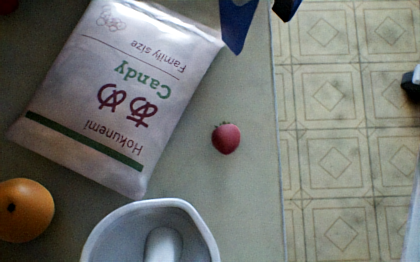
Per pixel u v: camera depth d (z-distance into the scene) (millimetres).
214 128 554
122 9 554
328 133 1444
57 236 526
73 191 537
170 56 538
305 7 1524
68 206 533
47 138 524
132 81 526
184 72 537
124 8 555
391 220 1397
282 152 1430
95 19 547
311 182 1414
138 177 518
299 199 1403
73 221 530
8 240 496
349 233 1387
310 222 1390
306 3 1527
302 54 1493
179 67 536
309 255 1372
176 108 532
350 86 1475
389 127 1452
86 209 533
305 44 1500
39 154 544
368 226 1392
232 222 534
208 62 552
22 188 490
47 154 526
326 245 1379
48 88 528
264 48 575
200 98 561
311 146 1435
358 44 1504
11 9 559
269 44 577
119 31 541
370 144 1441
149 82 527
